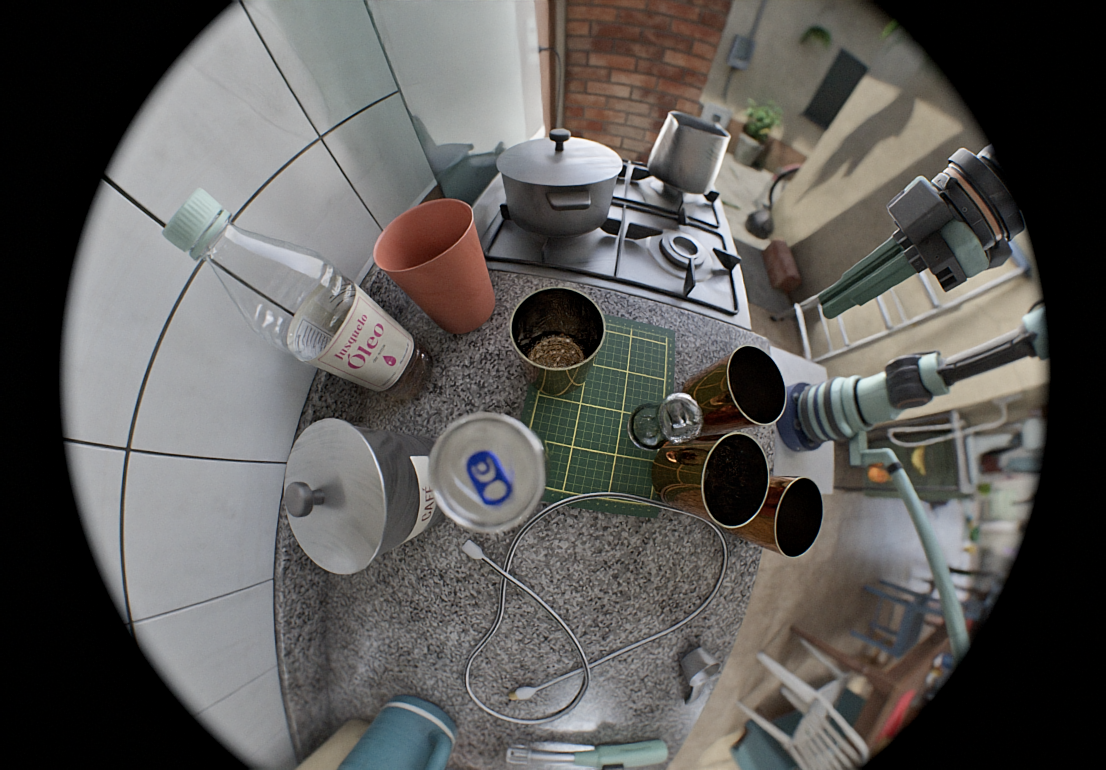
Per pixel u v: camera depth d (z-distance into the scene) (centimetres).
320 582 17.4
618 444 25.1
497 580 20.8
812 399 35.2
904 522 74.6
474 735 12.1
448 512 9.0
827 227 95.1
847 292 12.5
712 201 43.1
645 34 35.5
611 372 27.6
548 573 21.1
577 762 9.2
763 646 67.0
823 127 122.1
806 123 131.6
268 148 7.0
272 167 8.2
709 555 21.0
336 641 15.6
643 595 20.0
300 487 9.4
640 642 17.7
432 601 19.5
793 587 78.1
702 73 42.8
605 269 35.9
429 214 20.8
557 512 23.3
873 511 84.8
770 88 119.2
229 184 5.7
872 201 55.5
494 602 19.9
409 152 21.3
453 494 9.6
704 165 32.0
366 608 18.3
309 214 13.5
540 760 9.5
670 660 16.6
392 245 20.1
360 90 10.8
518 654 17.6
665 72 47.2
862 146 47.6
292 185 10.6
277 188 9.5
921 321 37.2
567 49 46.5
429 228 22.4
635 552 21.7
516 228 39.2
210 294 7.3
